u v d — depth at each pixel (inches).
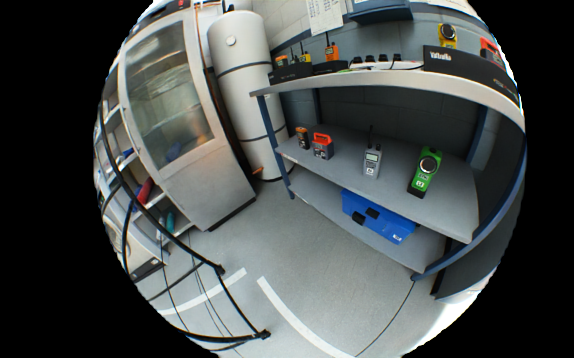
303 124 51.52
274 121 40.83
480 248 5.92
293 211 38.03
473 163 15.16
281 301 17.72
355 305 15.40
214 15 27.49
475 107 11.78
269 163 45.26
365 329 10.40
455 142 17.49
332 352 6.86
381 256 22.71
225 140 28.98
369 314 13.03
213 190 30.24
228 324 11.07
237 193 35.85
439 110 17.97
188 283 17.31
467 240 6.53
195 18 22.95
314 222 33.87
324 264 24.07
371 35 19.93
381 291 16.40
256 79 32.35
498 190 6.59
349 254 24.98
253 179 54.44
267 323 13.22
